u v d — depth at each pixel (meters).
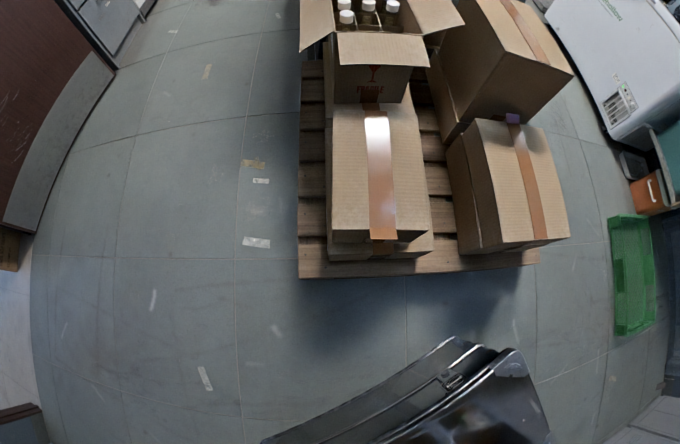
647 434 0.462
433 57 0.780
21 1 0.295
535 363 0.794
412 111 0.693
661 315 0.787
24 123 0.637
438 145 0.814
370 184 0.501
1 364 0.715
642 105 0.657
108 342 0.806
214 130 0.983
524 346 0.809
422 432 0.453
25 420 0.544
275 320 0.841
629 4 0.454
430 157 0.804
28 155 0.723
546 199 0.543
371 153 0.514
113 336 0.813
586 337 0.801
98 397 0.749
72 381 0.754
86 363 0.780
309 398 0.787
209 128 0.986
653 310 0.799
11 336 0.767
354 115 0.536
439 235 0.772
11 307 0.805
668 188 0.623
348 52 0.451
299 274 0.733
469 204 0.668
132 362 0.795
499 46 0.422
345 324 0.839
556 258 0.877
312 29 0.489
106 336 0.811
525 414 0.449
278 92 1.017
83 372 0.769
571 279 0.857
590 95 1.086
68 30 0.630
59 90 0.764
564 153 0.979
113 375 0.778
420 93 0.857
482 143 0.572
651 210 0.802
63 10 0.556
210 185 0.935
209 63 1.068
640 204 0.878
